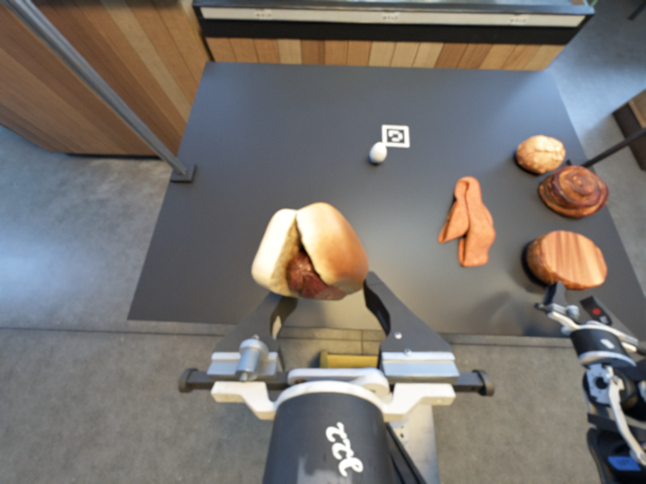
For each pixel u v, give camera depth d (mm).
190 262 519
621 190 1456
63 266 1286
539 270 475
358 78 717
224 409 1061
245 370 109
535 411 1061
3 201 1422
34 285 1250
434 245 534
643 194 1446
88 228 1363
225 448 1013
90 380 1100
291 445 81
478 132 646
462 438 1026
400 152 622
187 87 991
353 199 574
